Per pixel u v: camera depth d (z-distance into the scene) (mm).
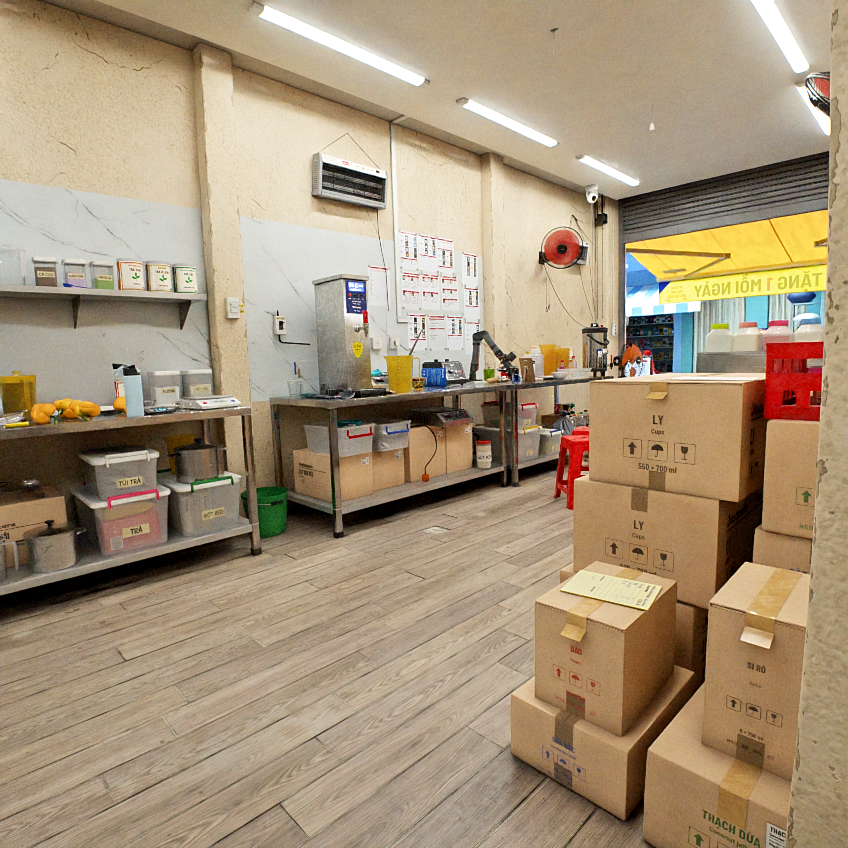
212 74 2993
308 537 3114
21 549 2294
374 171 3839
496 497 3872
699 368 2334
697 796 980
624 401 1554
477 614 2108
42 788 1252
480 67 3178
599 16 2699
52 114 2572
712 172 5157
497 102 3637
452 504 3725
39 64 2516
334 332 3441
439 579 2459
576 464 3496
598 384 1608
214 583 2483
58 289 2466
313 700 1592
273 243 3458
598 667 1171
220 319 3129
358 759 1344
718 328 2302
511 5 2600
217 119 3033
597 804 1167
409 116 3813
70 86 2615
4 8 2398
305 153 3580
